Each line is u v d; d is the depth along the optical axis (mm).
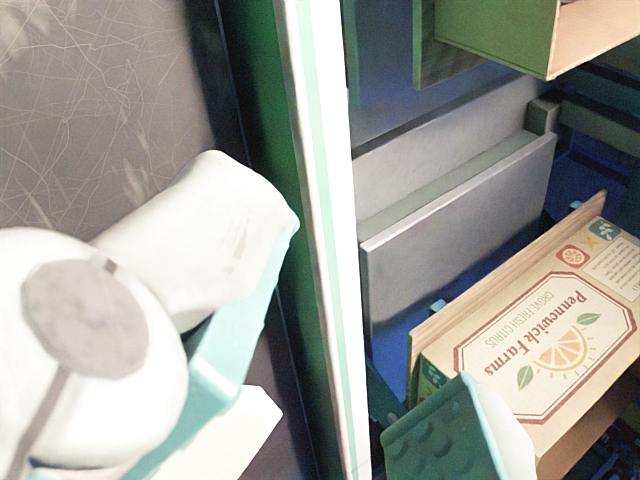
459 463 56
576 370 653
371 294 754
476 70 747
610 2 455
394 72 563
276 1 188
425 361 702
